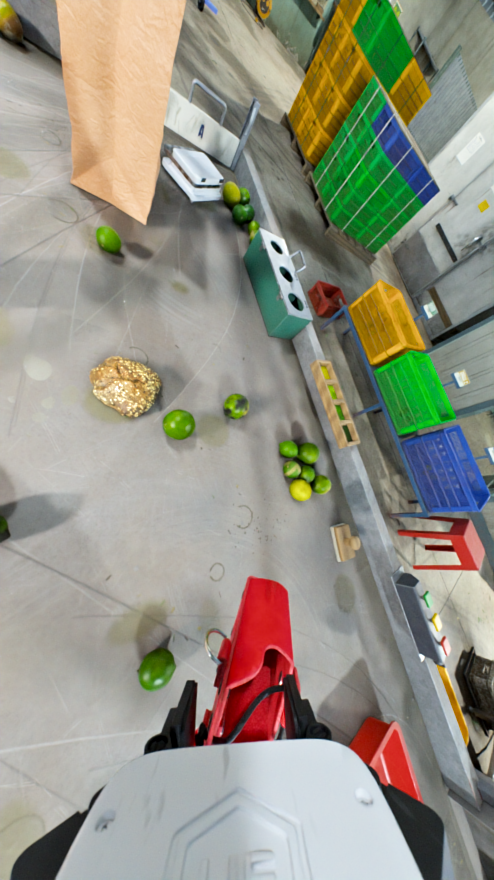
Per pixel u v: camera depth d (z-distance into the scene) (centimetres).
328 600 56.5
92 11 34.3
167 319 54.6
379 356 195.3
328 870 5.9
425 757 58.8
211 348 59.3
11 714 27.2
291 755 8.9
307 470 59.9
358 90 277.6
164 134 74.1
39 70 55.2
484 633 237.2
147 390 43.6
